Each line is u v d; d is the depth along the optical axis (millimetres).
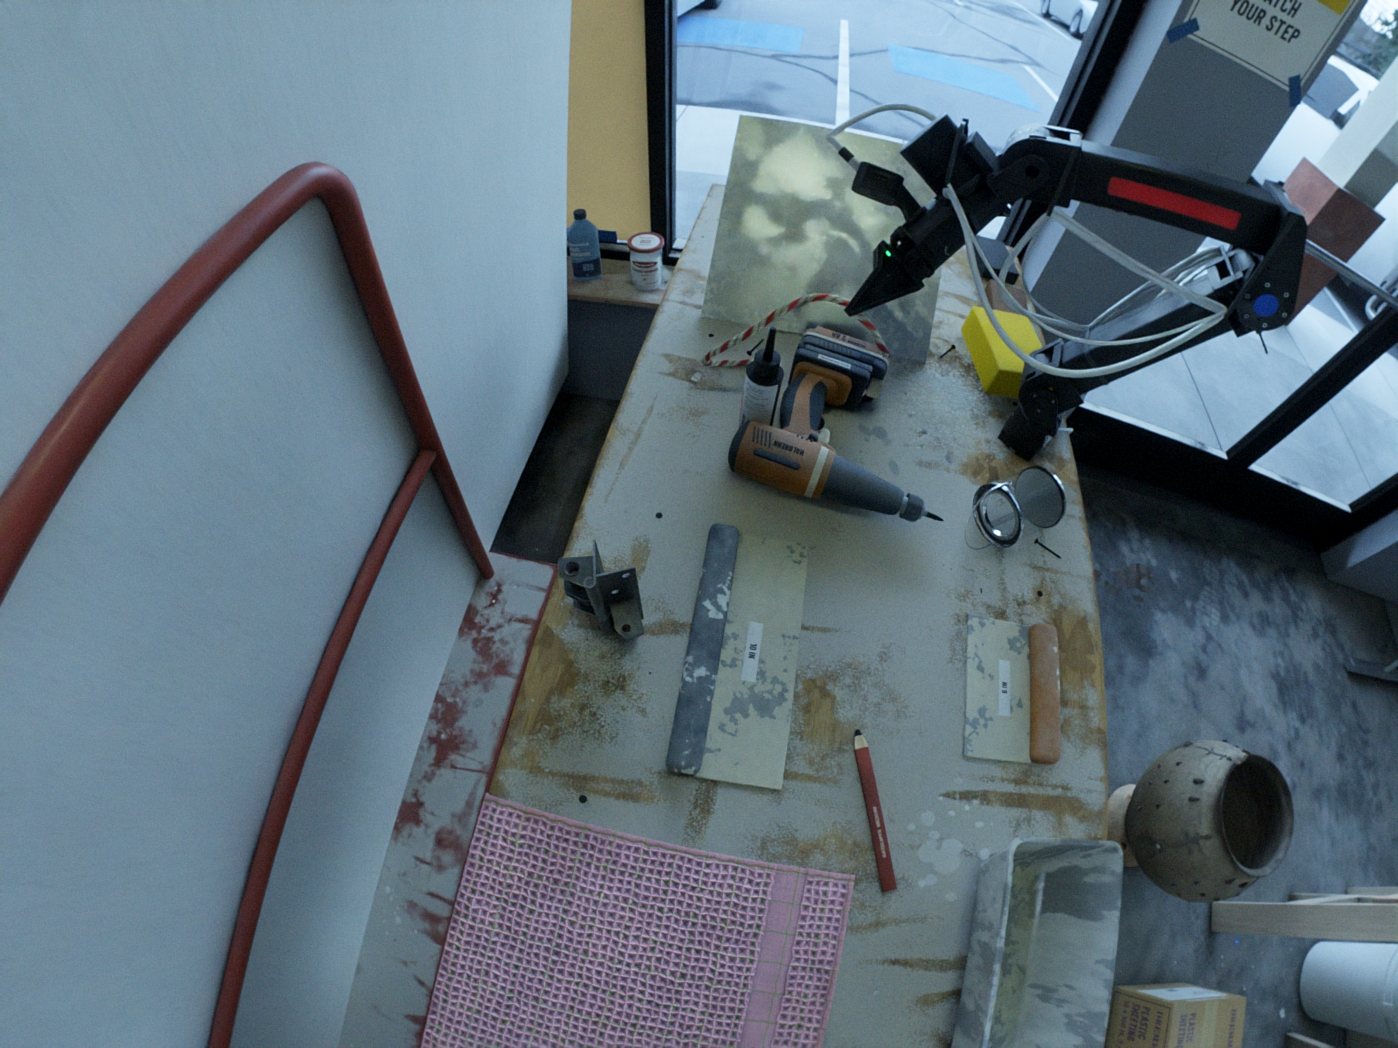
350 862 768
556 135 823
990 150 405
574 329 1521
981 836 439
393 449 679
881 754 476
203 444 347
